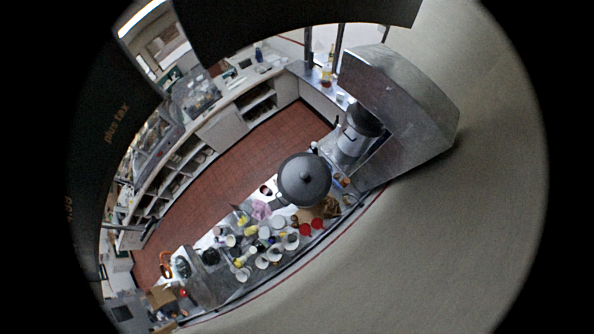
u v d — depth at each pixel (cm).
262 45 175.7
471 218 12.6
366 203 89.6
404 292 14.8
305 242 101.8
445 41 28.8
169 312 57.1
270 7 10.4
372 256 34.1
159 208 166.5
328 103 188.5
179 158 154.5
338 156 109.4
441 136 29.4
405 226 32.8
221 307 75.3
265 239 101.8
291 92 213.9
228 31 10.7
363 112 60.8
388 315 12.7
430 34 33.9
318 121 236.4
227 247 98.4
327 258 58.5
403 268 20.4
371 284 23.7
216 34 9.9
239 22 10.4
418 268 17.0
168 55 163.0
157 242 165.2
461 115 39.5
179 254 56.5
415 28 38.8
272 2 9.7
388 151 56.9
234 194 200.4
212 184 204.0
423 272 15.1
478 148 18.9
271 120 236.7
